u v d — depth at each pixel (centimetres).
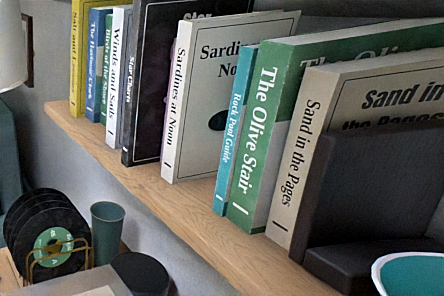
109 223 81.8
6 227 85.7
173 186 50.1
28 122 158.8
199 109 47.5
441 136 35.2
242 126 40.1
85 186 113.6
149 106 52.1
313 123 35.0
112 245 84.5
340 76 32.9
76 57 68.4
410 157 35.5
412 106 36.0
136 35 48.1
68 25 108.9
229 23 44.4
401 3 57.2
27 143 164.7
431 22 37.5
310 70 34.6
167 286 72.9
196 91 46.4
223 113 48.8
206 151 50.2
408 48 37.3
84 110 72.3
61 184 132.4
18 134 176.6
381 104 35.1
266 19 45.6
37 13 131.0
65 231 81.1
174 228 45.1
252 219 40.7
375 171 35.3
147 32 48.1
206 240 40.7
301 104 35.7
